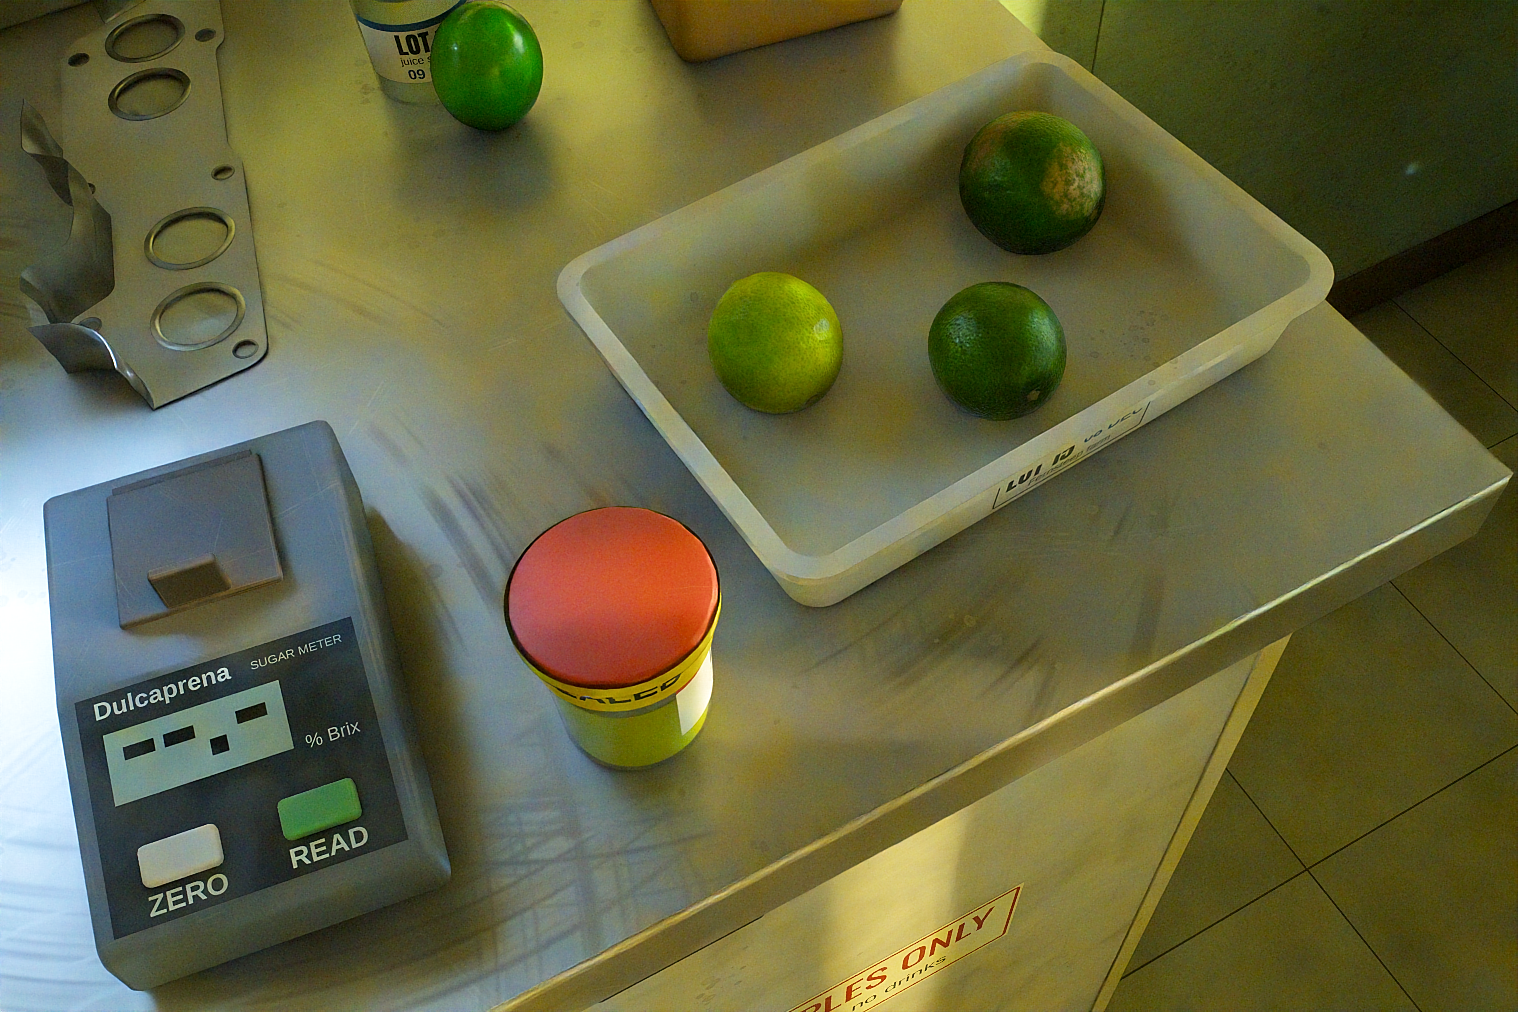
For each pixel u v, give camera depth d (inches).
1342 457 21.98
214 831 17.19
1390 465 21.85
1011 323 21.03
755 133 27.10
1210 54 51.00
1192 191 23.53
